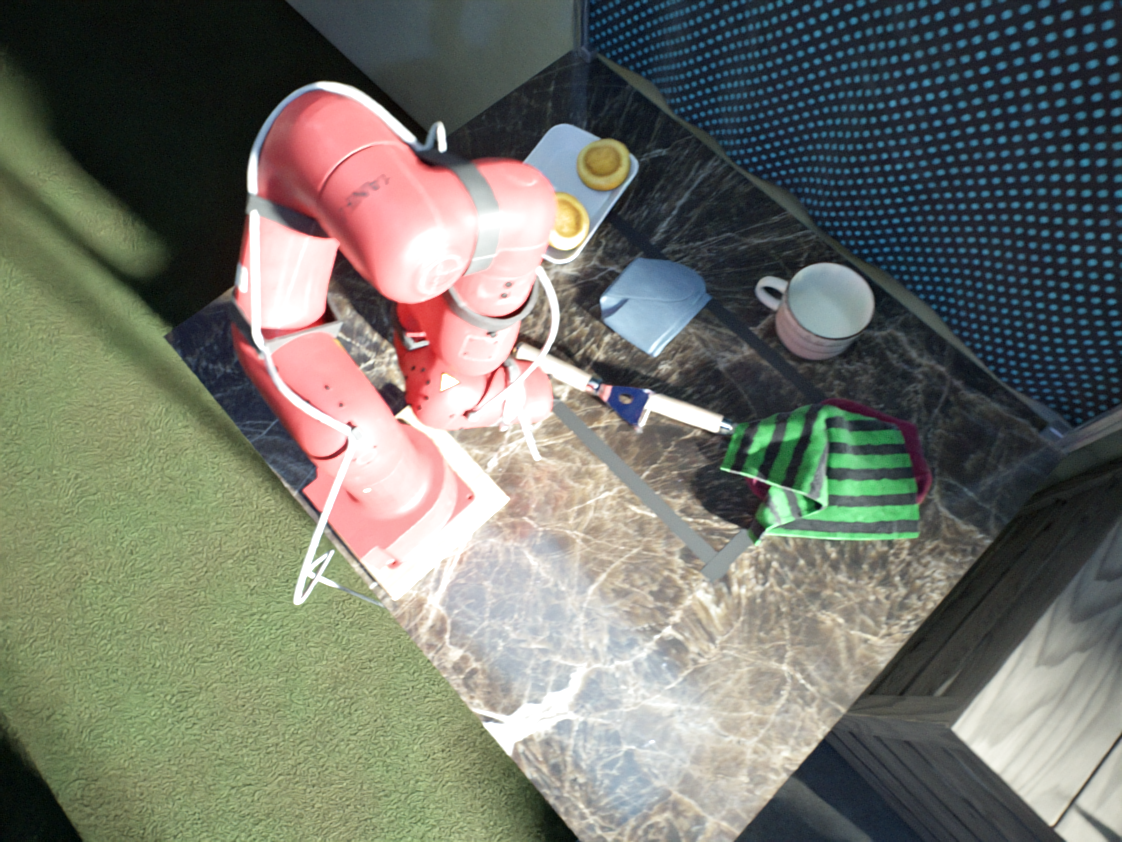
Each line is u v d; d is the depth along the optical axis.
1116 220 0.669
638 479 0.859
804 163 0.946
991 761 0.788
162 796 1.446
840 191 0.910
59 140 2.010
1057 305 0.776
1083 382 0.831
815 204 0.968
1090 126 0.641
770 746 0.760
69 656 1.537
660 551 0.830
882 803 1.454
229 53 2.127
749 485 0.854
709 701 0.775
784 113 0.899
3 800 1.486
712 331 0.929
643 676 0.783
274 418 0.881
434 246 0.448
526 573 0.820
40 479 1.671
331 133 0.458
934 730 0.890
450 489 0.800
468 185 0.466
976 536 0.840
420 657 1.545
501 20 1.345
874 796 1.458
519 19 1.297
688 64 0.960
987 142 0.726
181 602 1.578
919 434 0.884
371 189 0.444
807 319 0.929
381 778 1.463
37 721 1.492
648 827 0.732
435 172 0.465
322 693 1.517
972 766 0.908
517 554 0.827
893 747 1.123
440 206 0.450
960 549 0.835
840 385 0.905
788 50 0.824
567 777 0.747
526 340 0.922
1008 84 0.670
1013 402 0.900
